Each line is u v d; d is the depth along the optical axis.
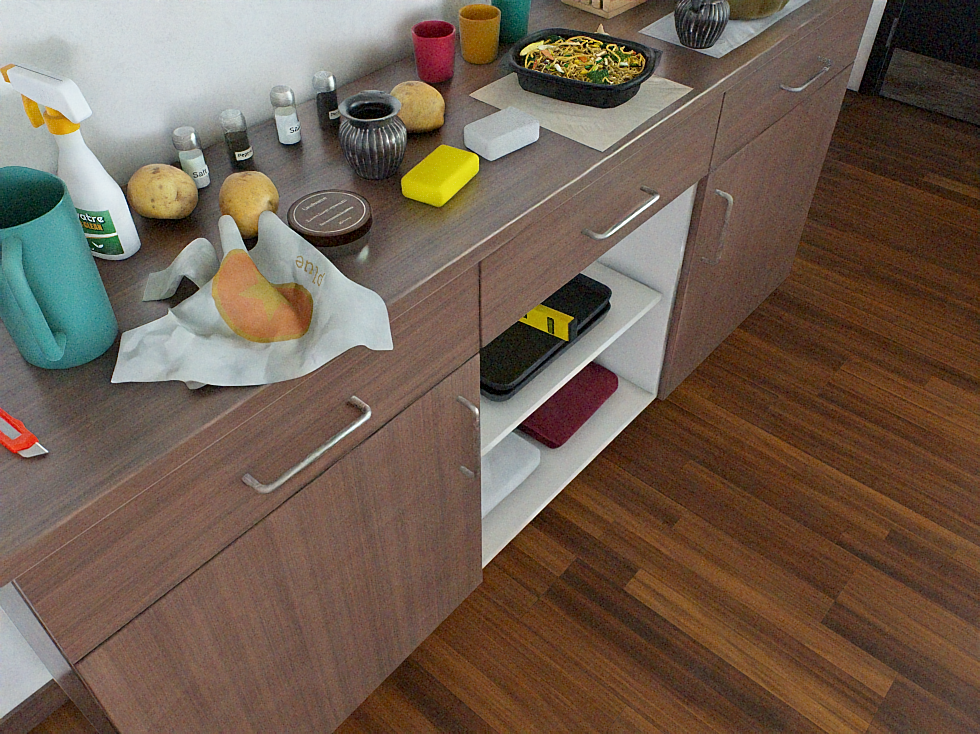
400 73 1.438
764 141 1.735
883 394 2.161
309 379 0.971
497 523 1.737
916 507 1.909
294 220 1.060
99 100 1.120
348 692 1.424
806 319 2.368
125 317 0.984
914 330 2.337
